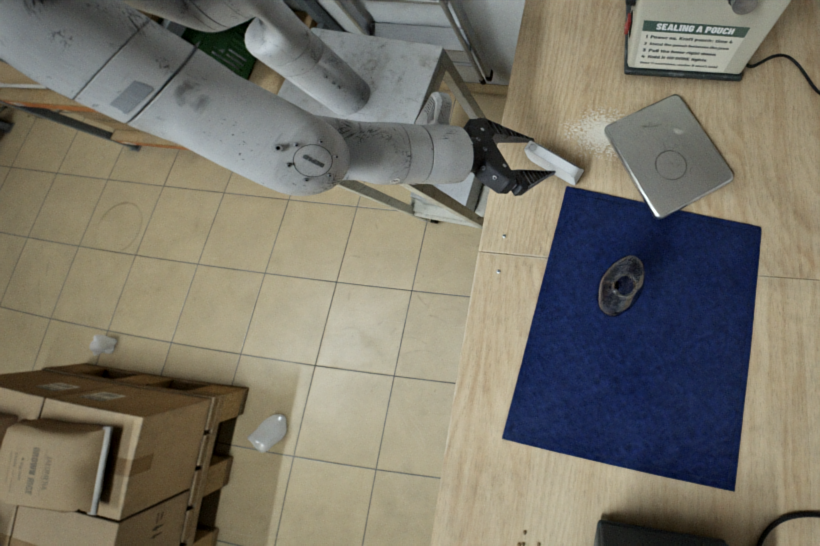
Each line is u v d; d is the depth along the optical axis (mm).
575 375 520
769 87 682
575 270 566
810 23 733
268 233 1452
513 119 648
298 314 1360
